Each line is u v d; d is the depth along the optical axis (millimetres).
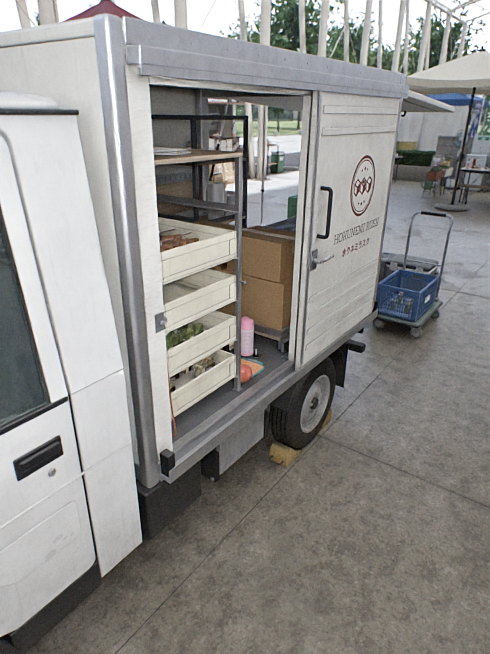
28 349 1219
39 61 1200
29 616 1310
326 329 2356
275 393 2059
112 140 1133
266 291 2310
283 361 2244
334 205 2073
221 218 3061
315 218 1961
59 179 1113
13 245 1050
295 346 2215
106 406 1342
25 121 1030
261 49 1464
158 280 1366
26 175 1049
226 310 2507
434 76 7590
